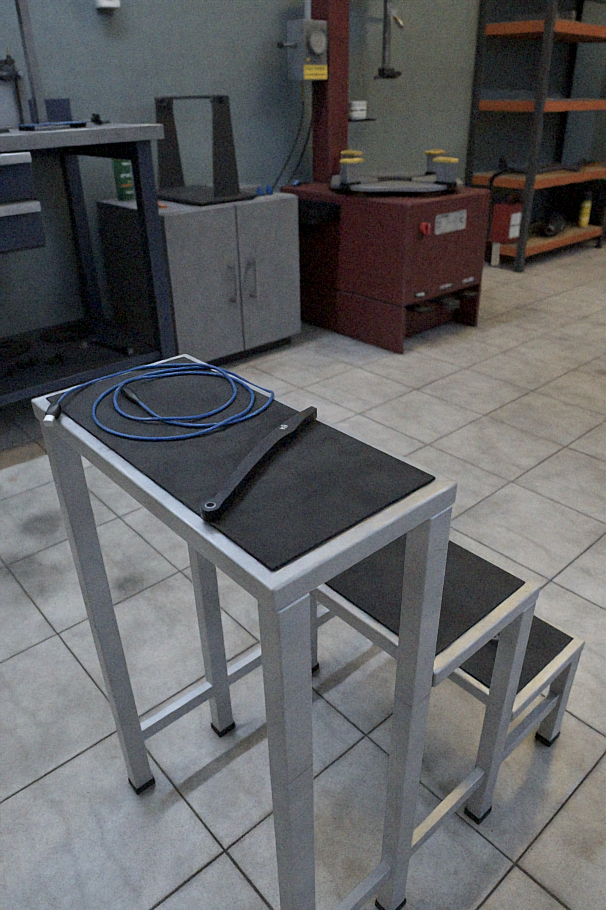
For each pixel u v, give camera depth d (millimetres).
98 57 2313
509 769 1055
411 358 2666
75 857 940
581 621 1346
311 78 2691
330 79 2745
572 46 4131
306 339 2888
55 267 2492
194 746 1105
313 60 2666
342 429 626
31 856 941
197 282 2344
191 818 992
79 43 2253
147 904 883
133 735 971
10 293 2415
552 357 2654
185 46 2508
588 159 4792
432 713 1156
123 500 1779
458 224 2644
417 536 553
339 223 2702
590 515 1678
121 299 2609
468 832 965
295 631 462
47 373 2065
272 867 926
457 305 2749
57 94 2269
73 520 766
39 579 1494
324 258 2842
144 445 599
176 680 1231
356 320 2825
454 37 3440
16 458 1994
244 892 896
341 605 746
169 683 1225
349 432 621
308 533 477
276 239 2509
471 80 3649
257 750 1096
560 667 955
